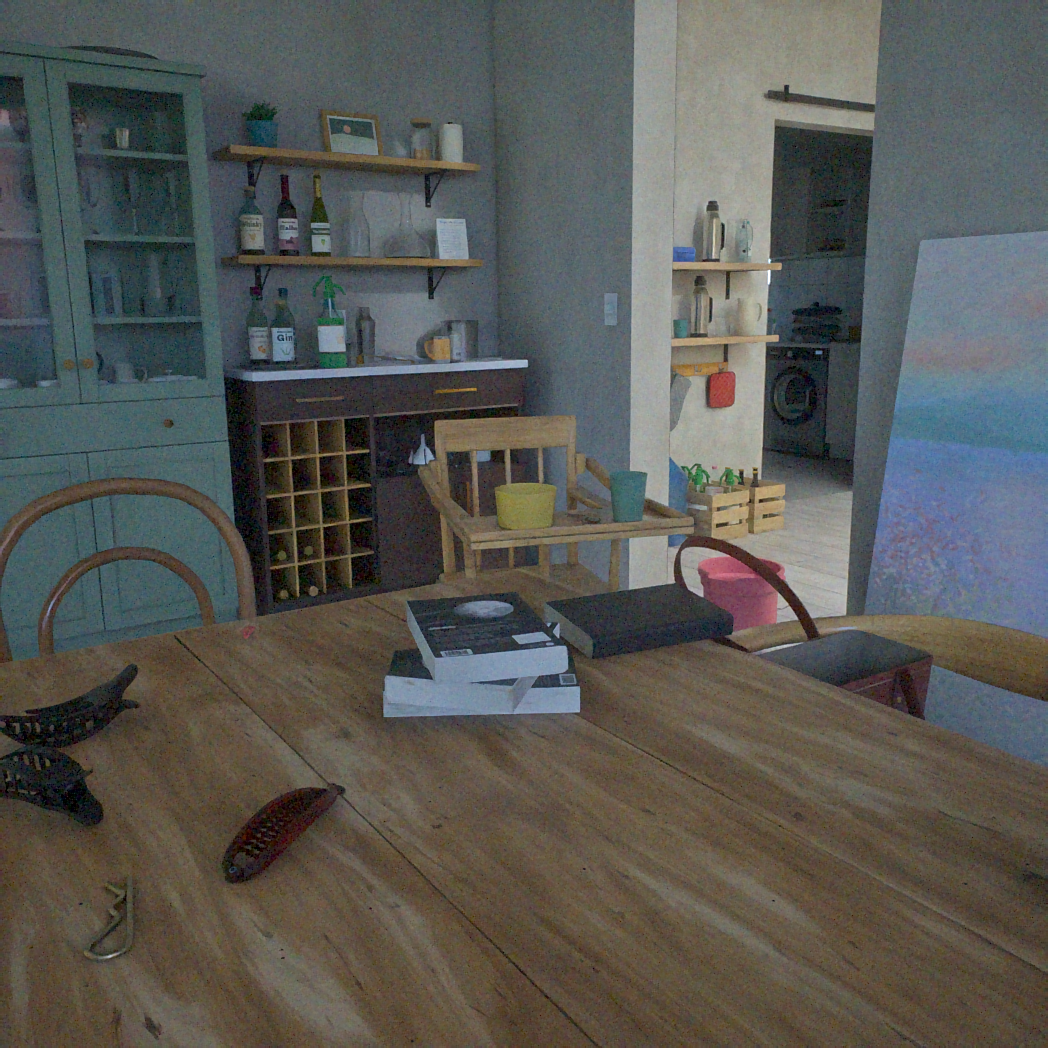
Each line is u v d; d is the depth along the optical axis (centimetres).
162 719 102.3
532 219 426.9
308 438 383.0
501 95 434.7
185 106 336.2
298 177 398.8
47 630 150.3
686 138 501.1
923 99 270.7
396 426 437.5
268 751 94.5
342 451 384.9
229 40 376.7
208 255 347.7
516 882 72.6
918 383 272.7
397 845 77.8
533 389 442.1
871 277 290.7
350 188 411.1
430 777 88.8
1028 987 61.2
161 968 63.8
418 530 404.2
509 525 189.3
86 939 66.9
